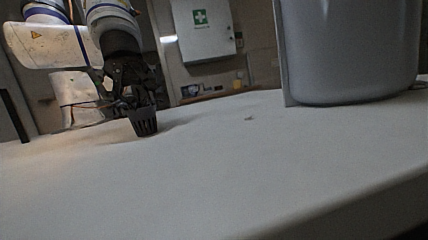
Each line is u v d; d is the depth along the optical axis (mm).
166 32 1628
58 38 364
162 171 122
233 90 1446
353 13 177
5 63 1386
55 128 1575
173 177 109
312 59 214
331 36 192
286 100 279
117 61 314
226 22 1536
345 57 190
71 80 804
